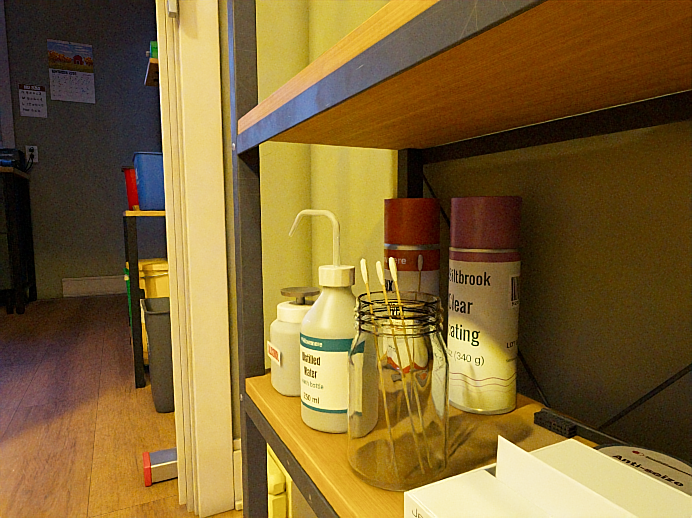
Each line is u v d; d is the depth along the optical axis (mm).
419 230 502
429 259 508
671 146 346
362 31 242
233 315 933
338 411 380
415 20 197
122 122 3557
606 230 396
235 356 943
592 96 334
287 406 441
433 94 326
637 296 375
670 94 329
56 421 1372
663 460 291
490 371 414
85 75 3417
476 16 165
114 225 3597
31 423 1359
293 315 462
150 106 3634
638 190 370
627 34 219
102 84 3475
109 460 1150
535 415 399
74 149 3433
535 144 435
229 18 488
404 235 504
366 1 736
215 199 881
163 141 862
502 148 472
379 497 298
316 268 979
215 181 878
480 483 226
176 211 883
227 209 909
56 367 1865
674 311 351
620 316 389
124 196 3610
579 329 424
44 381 1706
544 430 389
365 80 238
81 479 1068
